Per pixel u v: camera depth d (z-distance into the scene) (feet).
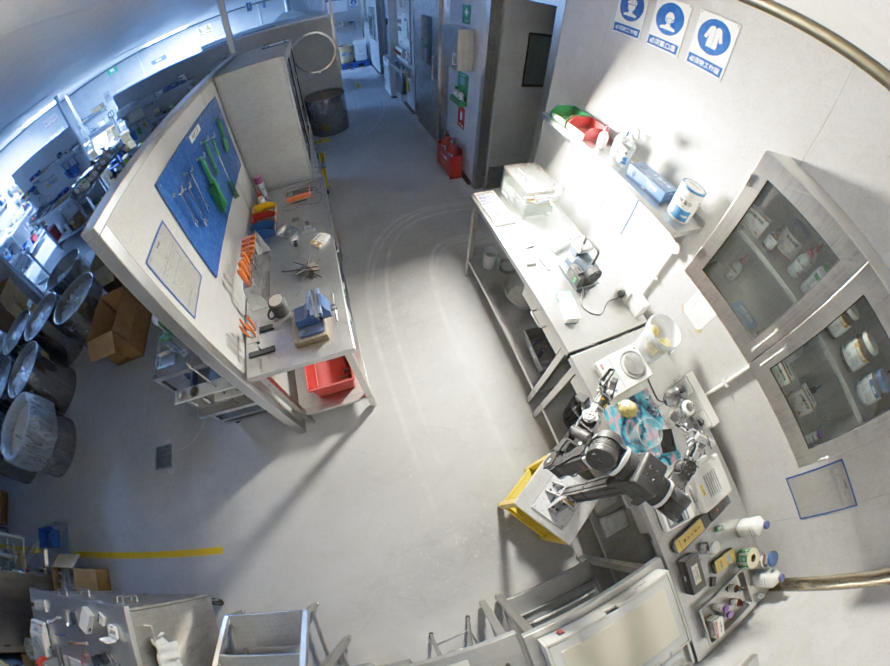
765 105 1.905
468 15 6.934
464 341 7.908
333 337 4.710
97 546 4.403
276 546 5.300
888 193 0.867
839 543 1.472
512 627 4.120
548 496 4.593
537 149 6.854
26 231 10.720
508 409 7.000
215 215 4.237
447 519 5.774
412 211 10.537
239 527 5.419
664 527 3.205
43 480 4.866
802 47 1.078
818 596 1.408
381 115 15.316
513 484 6.132
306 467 6.244
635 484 2.465
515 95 8.306
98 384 6.888
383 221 10.262
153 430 6.361
